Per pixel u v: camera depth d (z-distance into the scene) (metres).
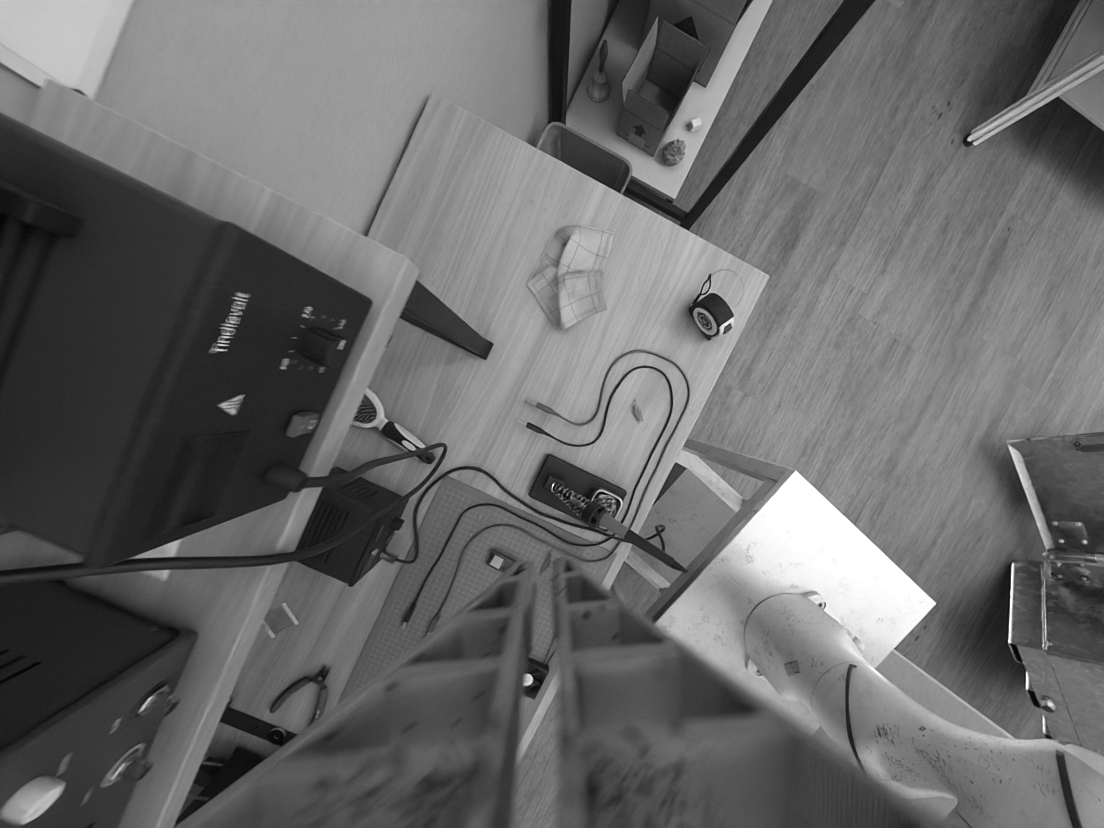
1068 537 1.332
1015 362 1.443
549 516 0.589
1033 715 1.587
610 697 0.057
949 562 1.504
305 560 0.493
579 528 0.598
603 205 0.556
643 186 1.324
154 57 0.259
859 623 0.621
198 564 0.192
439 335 0.559
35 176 0.116
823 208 1.358
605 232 0.558
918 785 0.371
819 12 1.298
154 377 0.123
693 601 0.604
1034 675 1.232
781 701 0.627
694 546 1.112
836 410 1.427
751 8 1.147
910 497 1.472
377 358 0.239
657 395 0.585
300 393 0.189
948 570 1.507
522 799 1.512
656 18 0.965
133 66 0.251
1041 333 1.437
